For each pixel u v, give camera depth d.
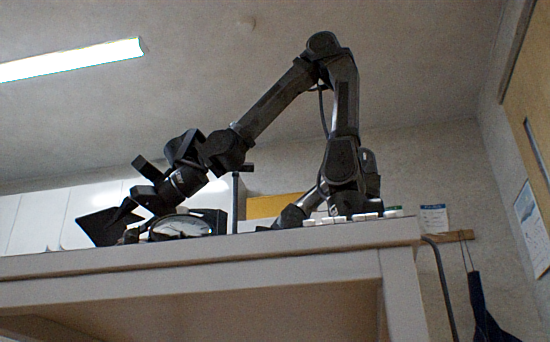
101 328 0.820
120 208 0.846
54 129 3.080
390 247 0.503
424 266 2.616
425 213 2.760
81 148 3.281
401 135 3.077
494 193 2.739
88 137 3.167
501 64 2.425
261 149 3.269
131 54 2.441
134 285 0.540
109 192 2.966
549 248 2.098
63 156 3.365
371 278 0.491
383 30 2.403
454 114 3.032
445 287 0.654
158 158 3.415
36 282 0.568
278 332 0.878
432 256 2.634
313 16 2.315
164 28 2.360
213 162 0.868
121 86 2.730
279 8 2.268
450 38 2.460
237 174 1.536
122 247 0.557
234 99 2.854
